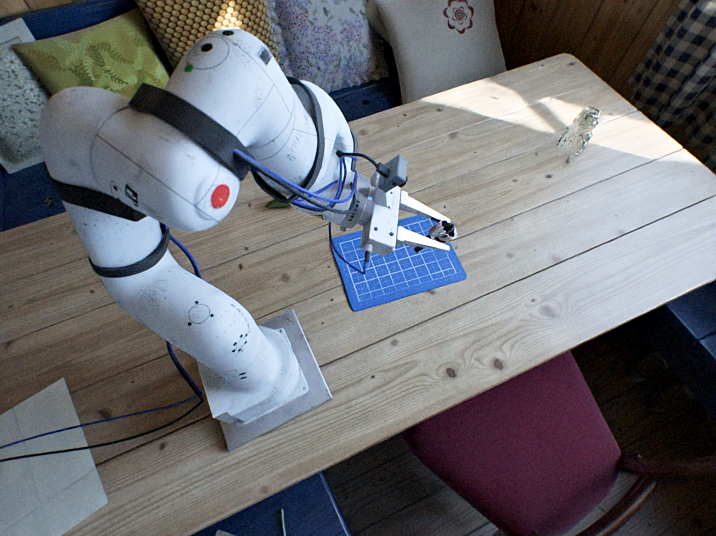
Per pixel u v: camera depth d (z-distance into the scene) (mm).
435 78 1372
